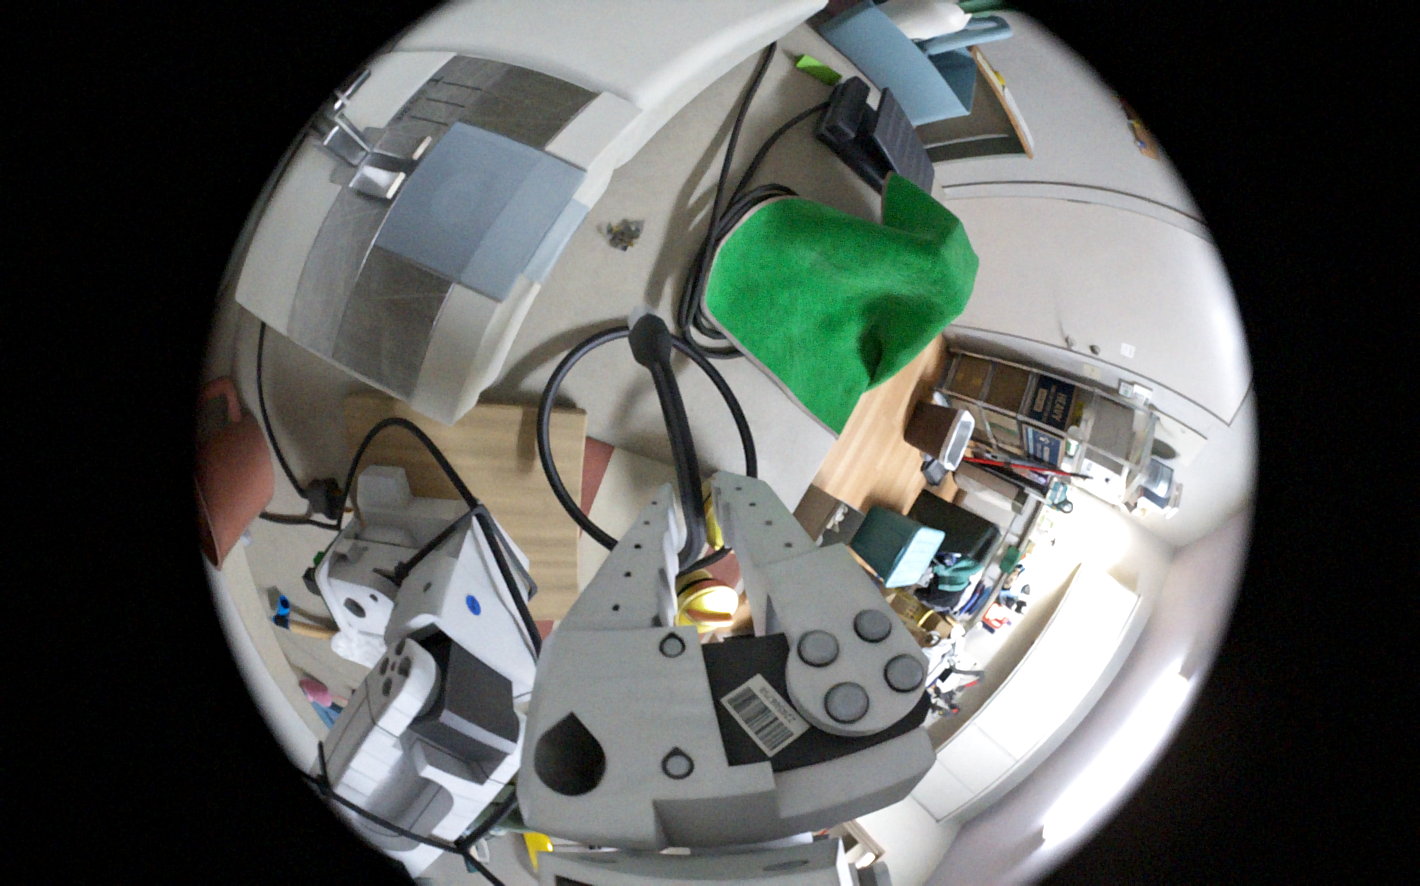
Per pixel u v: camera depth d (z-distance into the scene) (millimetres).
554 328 156
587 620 58
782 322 208
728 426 227
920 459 2101
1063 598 1616
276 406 60
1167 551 811
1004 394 1453
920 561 1843
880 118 132
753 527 83
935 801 1422
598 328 167
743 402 225
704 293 170
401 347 66
